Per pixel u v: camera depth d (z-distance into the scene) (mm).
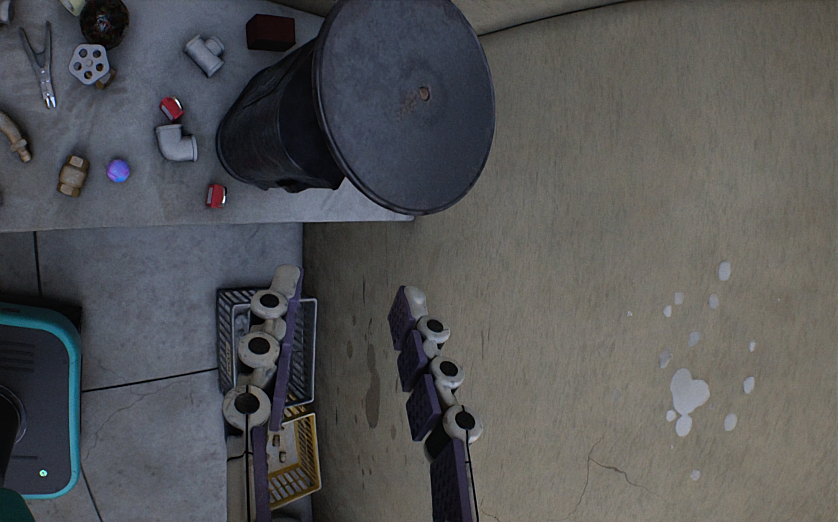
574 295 623
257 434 96
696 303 462
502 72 704
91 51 366
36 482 647
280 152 410
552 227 651
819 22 283
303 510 1558
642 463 515
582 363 611
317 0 613
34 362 659
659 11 457
